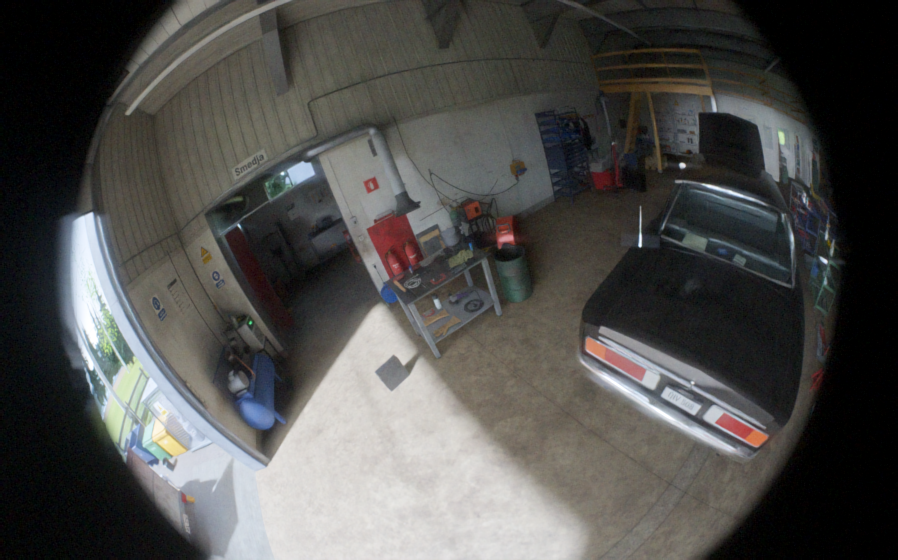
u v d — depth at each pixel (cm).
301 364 337.5
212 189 239.0
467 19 341.0
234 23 79.5
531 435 175.7
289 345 391.7
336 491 155.1
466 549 97.8
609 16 372.3
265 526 96.1
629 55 562.6
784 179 228.5
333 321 419.1
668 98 562.5
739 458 37.0
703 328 94.0
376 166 364.7
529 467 150.9
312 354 353.0
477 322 318.6
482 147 443.6
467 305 313.4
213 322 248.7
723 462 59.8
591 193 551.6
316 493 151.1
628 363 129.7
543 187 544.3
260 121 251.3
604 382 148.1
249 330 285.4
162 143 150.5
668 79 364.3
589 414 171.5
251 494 132.0
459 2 317.5
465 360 272.1
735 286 95.4
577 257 363.7
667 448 109.0
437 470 168.7
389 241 408.4
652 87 420.5
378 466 179.8
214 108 196.2
